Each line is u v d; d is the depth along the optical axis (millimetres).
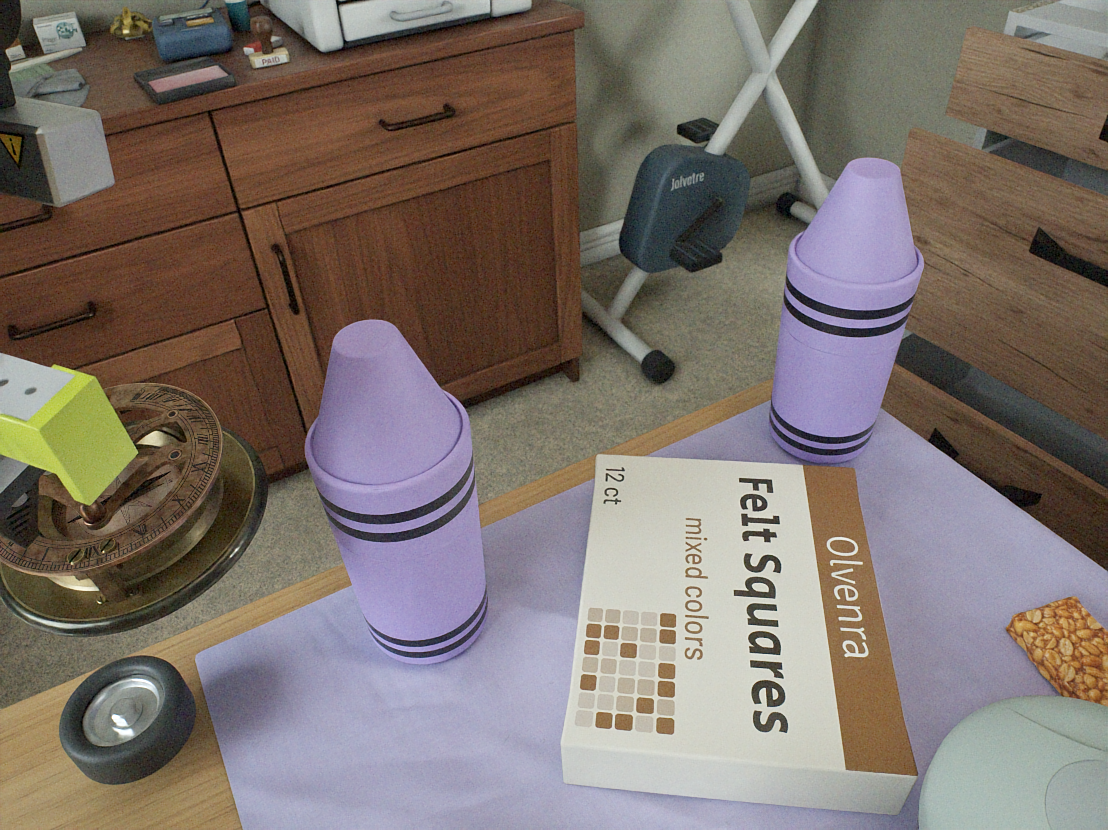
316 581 516
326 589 511
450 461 378
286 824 400
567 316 1717
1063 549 502
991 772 315
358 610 497
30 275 1163
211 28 1244
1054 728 327
